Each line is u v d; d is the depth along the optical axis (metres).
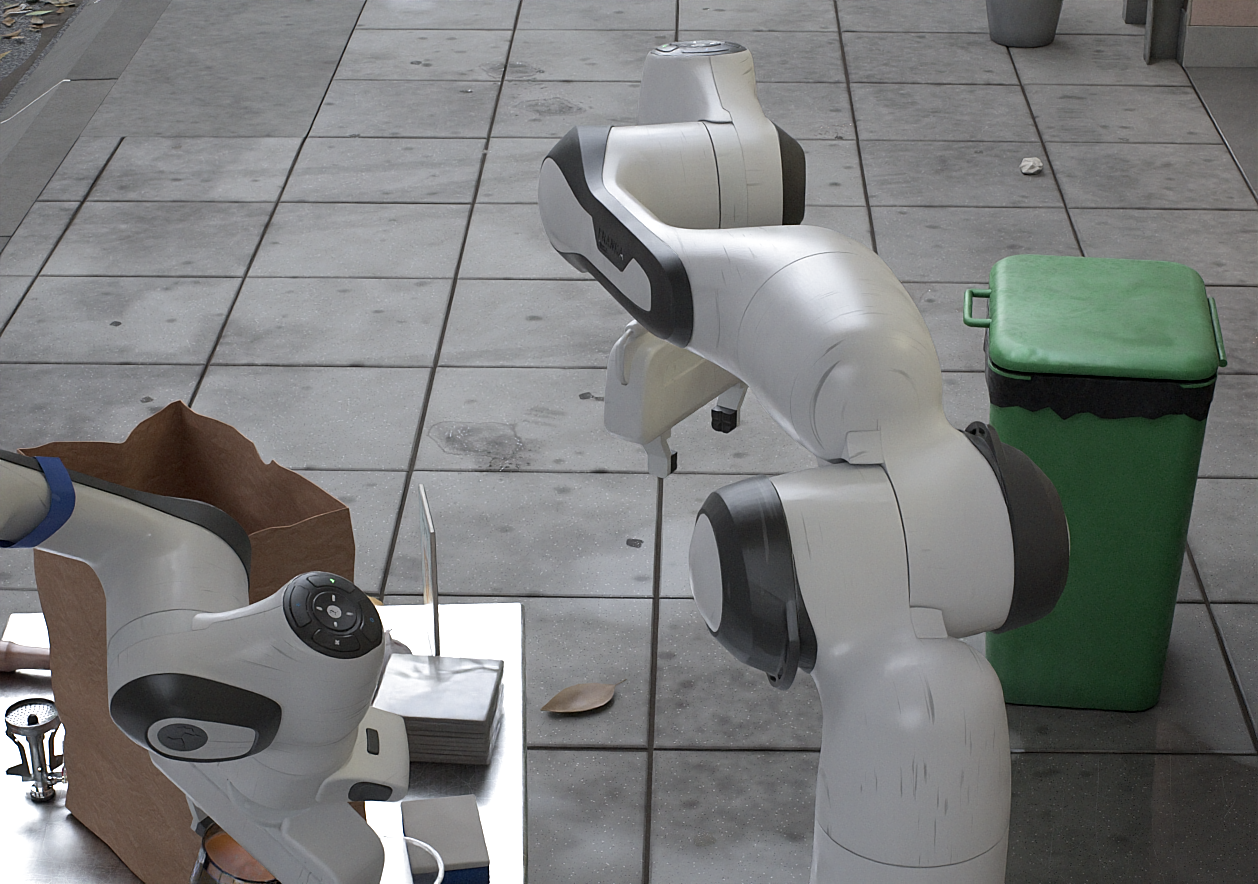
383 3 6.343
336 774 1.712
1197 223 4.966
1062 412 3.128
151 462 2.099
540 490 3.929
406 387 4.274
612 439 4.092
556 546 3.765
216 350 4.414
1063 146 5.371
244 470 2.063
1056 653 3.312
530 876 3.020
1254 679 3.421
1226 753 3.262
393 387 4.274
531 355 4.392
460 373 4.322
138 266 4.762
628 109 5.594
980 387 4.272
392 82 5.767
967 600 1.395
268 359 4.378
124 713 1.614
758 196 1.688
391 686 2.276
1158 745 3.275
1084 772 3.218
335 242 4.872
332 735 1.663
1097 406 3.120
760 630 1.376
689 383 1.848
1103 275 3.325
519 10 6.302
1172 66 5.882
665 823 3.118
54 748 2.270
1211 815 3.131
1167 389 3.098
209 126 5.495
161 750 1.630
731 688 3.404
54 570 2.031
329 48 6.006
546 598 3.624
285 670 1.612
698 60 1.741
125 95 5.692
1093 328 3.168
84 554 1.663
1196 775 3.212
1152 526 3.201
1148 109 5.597
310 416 4.171
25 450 2.025
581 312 4.563
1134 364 3.094
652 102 1.766
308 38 6.079
